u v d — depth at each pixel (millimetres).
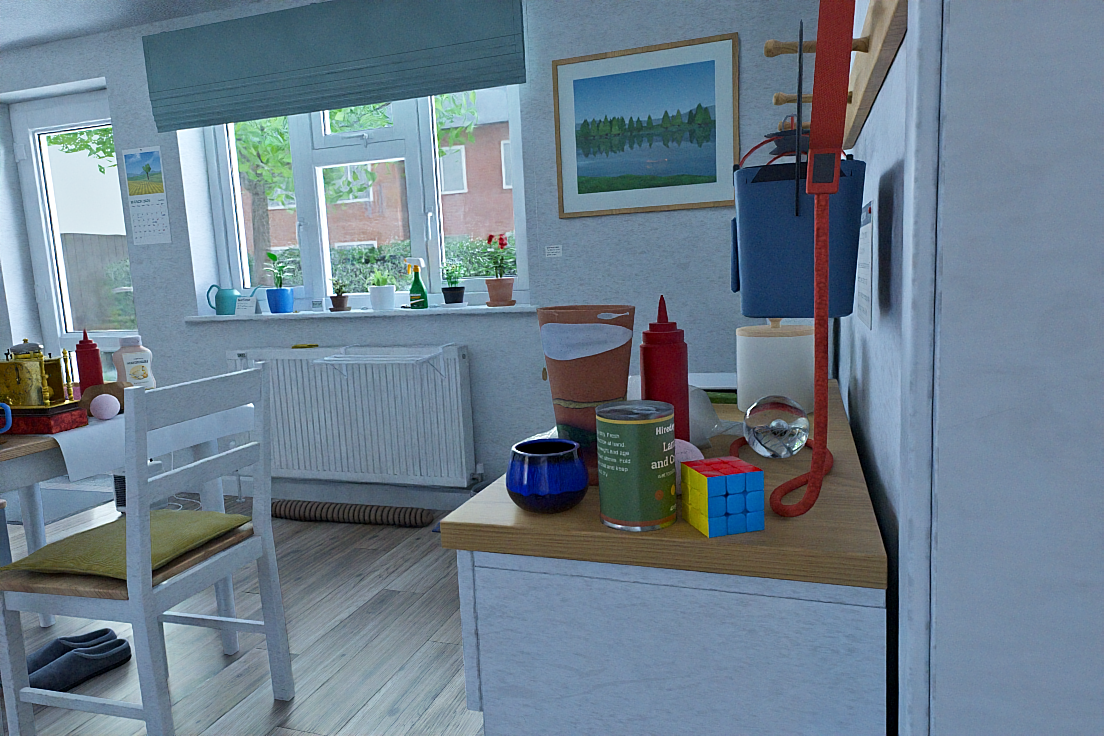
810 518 679
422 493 3253
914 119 470
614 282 2846
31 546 2255
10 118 3988
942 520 487
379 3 2924
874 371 898
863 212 1026
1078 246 441
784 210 705
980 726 497
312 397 3237
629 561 661
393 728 1686
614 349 778
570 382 784
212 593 2478
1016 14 436
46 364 1630
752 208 717
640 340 2844
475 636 740
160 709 1459
